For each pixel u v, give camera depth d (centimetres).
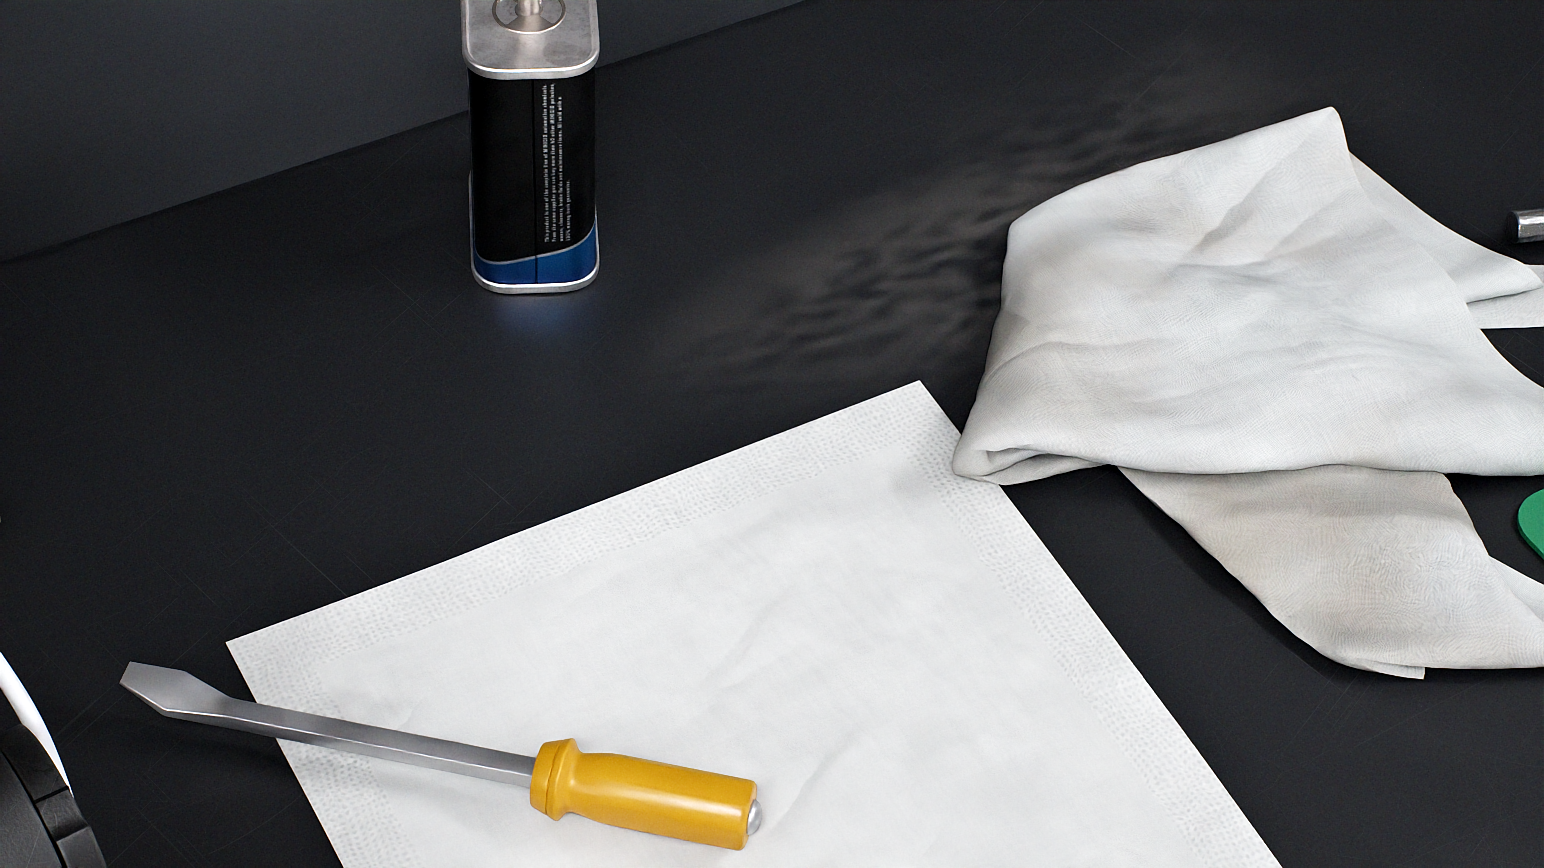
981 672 101.3
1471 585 101.7
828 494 106.4
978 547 105.1
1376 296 113.0
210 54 124.2
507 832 96.1
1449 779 99.2
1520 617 101.2
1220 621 103.4
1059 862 96.2
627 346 111.1
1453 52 124.5
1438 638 101.6
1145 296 110.4
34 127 122.2
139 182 126.9
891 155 118.8
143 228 114.2
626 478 106.6
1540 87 123.2
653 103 120.2
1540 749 100.2
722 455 107.4
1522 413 107.3
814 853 96.1
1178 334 109.4
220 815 96.2
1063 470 107.1
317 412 108.2
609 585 103.1
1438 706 101.3
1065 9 125.3
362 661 100.5
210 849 95.3
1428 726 100.7
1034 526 105.9
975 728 99.7
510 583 103.0
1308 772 99.2
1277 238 115.9
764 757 98.5
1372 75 123.3
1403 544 103.1
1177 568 104.9
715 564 104.0
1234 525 105.0
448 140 118.2
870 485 106.7
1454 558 102.3
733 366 110.6
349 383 109.2
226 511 104.8
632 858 95.6
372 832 95.9
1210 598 104.1
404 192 116.1
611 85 120.9
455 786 97.2
